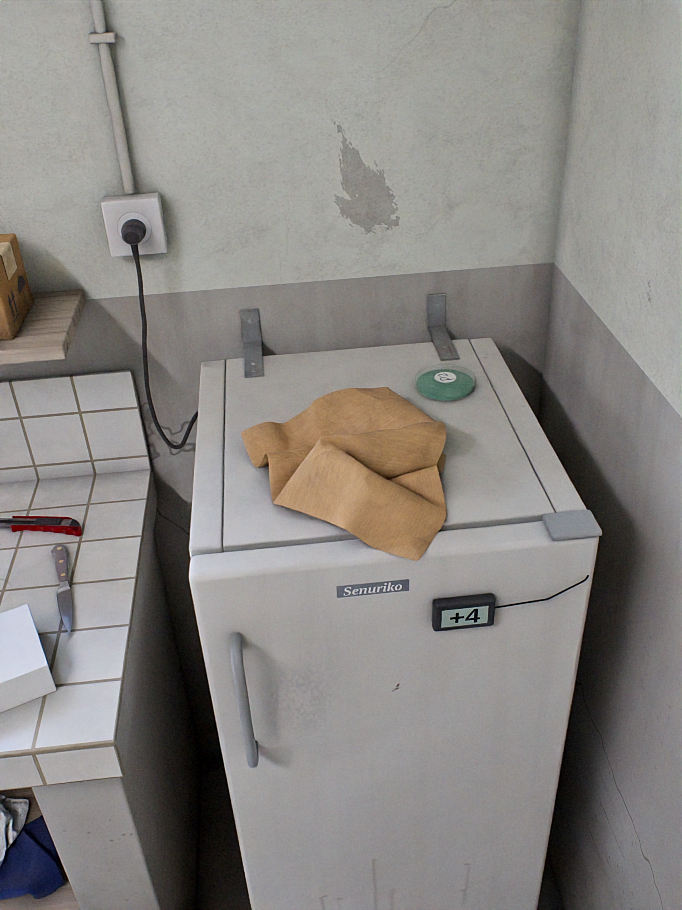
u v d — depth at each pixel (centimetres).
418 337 146.8
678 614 107.0
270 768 117.1
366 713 112.8
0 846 149.2
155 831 137.8
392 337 146.3
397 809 125.5
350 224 134.5
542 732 118.9
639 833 126.8
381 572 99.2
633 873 130.8
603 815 142.2
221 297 139.1
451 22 119.8
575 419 138.2
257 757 109.8
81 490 150.5
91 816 120.6
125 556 135.4
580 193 126.9
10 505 147.7
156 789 142.0
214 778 199.5
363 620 103.2
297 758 116.5
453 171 131.5
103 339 141.0
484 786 124.5
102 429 149.3
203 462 115.4
